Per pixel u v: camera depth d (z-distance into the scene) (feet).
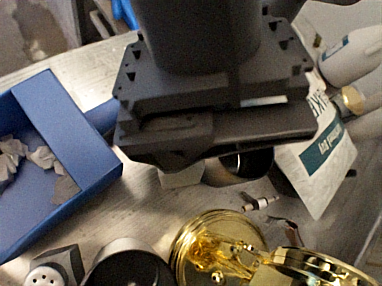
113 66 1.176
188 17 0.222
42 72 0.715
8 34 3.763
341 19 2.354
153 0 0.214
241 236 1.026
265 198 1.177
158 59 0.303
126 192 1.001
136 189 1.021
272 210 1.236
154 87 0.300
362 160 1.699
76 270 0.709
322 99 1.227
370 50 1.410
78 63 1.111
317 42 1.956
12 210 0.796
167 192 1.066
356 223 1.194
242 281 0.835
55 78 0.727
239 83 0.262
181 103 0.302
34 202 0.837
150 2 0.218
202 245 0.951
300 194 1.138
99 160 0.696
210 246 0.962
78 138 0.693
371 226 1.083
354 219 1.239
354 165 1.636
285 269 0.512
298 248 0.501
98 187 0.748
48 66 1.049
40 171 0.881
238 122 0.332
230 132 0.325
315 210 1.132
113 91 0.345
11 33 3.791
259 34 0.290
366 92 2.555
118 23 1.826
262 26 0.337
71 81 1.069
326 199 1.172
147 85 0.306
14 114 0.766
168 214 1.035
